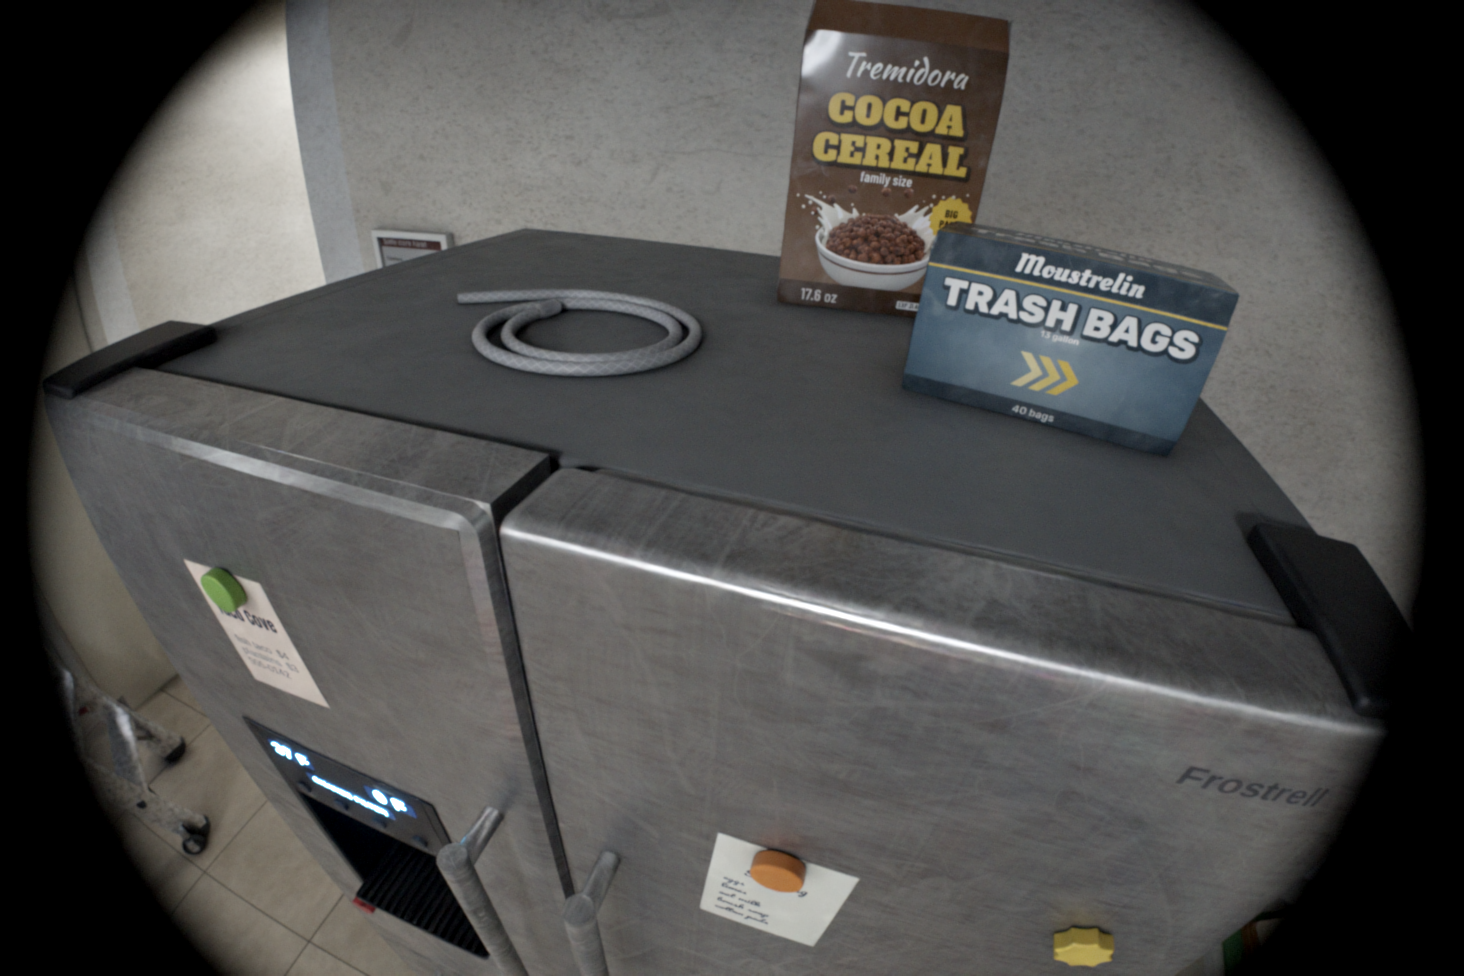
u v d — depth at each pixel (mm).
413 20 874
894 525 308
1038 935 336
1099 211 768
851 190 583
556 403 404
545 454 329
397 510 293
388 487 295
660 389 435
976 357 428
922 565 269
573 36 834
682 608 269
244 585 387
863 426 405
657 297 643
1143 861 274
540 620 303
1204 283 347
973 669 239
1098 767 248
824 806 319
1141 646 232
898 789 293
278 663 436
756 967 483
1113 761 244
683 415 401
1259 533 303
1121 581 280
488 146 962
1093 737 240
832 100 541
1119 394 395
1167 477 376
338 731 470
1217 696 215
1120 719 231
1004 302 402
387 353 465
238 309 2009
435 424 368
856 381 474
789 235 617
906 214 587
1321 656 229
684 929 477
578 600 286
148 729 1748
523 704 369
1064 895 306
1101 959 313
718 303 638
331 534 320
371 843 742
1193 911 286
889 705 263
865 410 428
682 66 821
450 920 716
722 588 257
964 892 330
